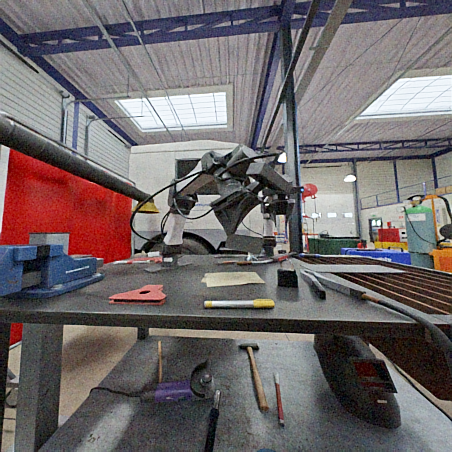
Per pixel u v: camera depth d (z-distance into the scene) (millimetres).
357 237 3462
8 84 3941
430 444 467
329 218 10890
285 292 378
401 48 4542
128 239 1846
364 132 8410
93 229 1376
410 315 256
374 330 284
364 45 4460
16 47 4087
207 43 4317
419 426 511
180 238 623
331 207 10935
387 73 5261
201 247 2111
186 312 288
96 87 5669
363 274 569
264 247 928
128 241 1846
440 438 481
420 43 4375
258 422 525
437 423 518
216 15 3687
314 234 5917
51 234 605
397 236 2380
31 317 336
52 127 4882
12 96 3999
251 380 674
